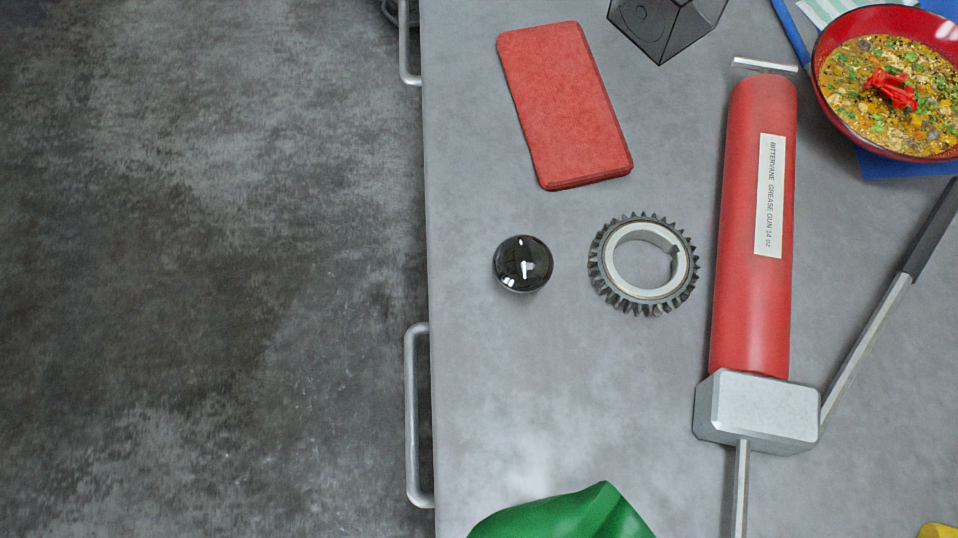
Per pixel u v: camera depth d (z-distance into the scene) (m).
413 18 1.743
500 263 0.518
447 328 0.533
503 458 0.495
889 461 0.495
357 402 1.412
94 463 1.362
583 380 0.518
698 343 0.529
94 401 1.410
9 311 1.486
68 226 1.567
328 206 1.590
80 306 1.491
